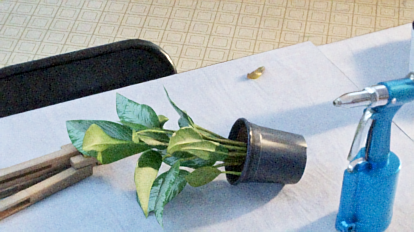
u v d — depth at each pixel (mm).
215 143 1861
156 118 1882
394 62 2266
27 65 2163
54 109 2128
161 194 1780
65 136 2063
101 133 1823
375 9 3855
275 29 3748
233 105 2144
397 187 1957
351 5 3875
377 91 1693
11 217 1886
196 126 1895
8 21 3771
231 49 3649
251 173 1882
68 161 1950
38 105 2209
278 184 1960
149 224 1875
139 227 1869
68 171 1940
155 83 2199
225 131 2079
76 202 1917
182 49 3647
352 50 2299
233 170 1951
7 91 2175
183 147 1818
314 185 1959
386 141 1770
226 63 2257
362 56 2282
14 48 3642
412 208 1913
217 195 1935
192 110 2130
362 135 1738
